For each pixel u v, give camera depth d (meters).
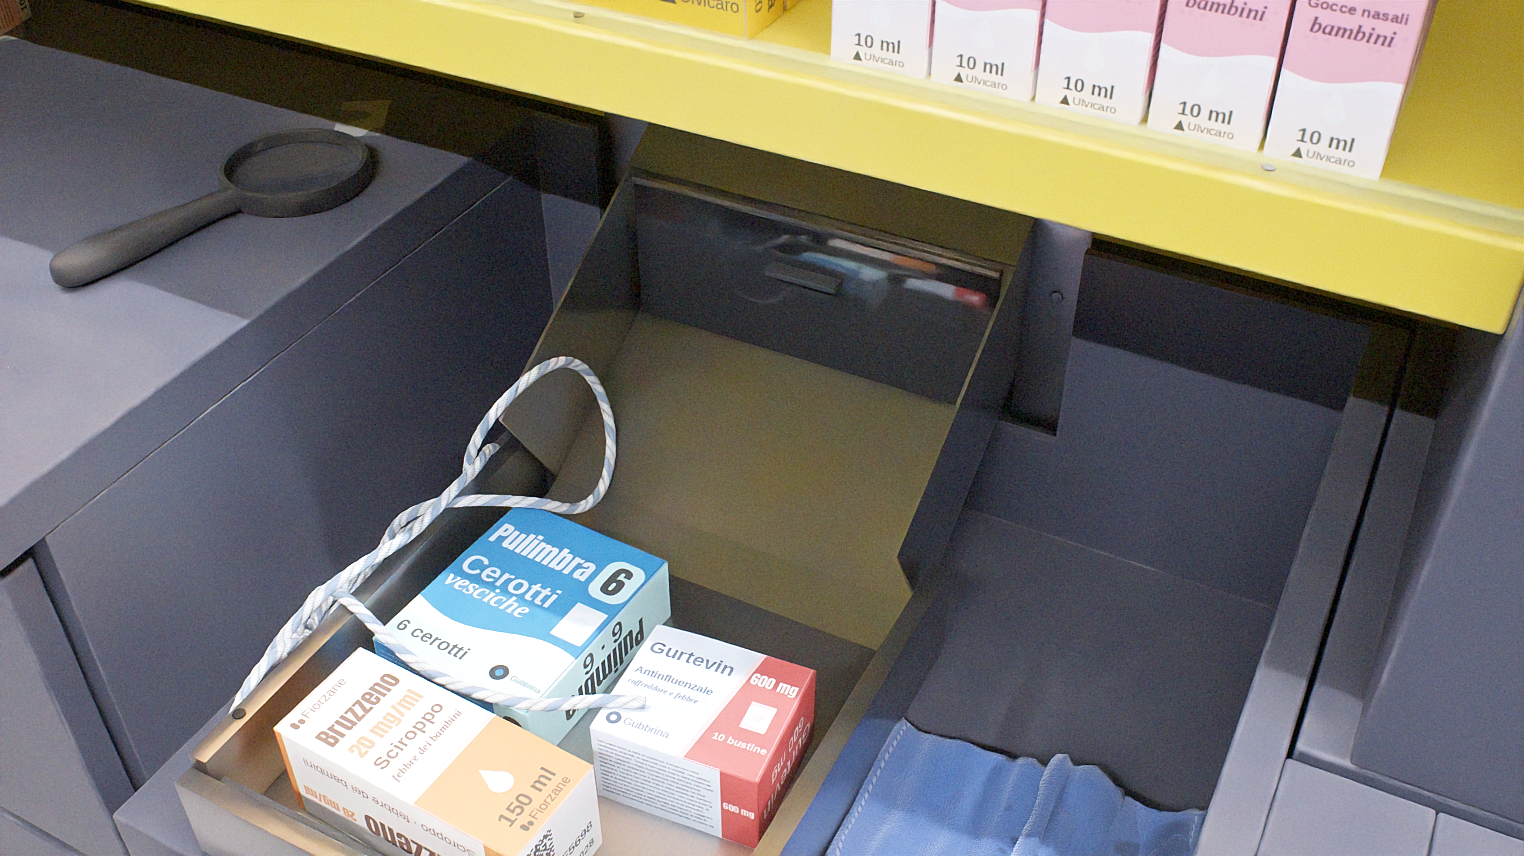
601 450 0.898
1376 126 0.421
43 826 0.814
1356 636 0.560
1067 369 0.821
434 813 0.648
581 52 0.518
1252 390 0.773
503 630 0.759
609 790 0.722
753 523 0.855
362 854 0.653
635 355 0.919
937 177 0.479
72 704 0.709
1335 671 0.546
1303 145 0.434
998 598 0.856
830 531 0.842
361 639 0.770
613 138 0.897
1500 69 0.489
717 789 0.686
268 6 0.578
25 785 0.788
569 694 0.747
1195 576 0.862
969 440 0.802
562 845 0.667
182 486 0.719
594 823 0.690
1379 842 0.487
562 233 0.945
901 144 0.478
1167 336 0.779
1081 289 0.788
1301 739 0.522
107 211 0.812
